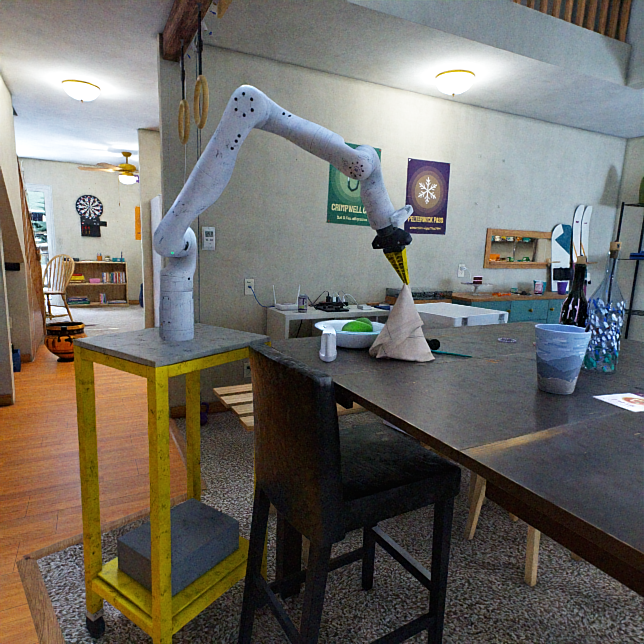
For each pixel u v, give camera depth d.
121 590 1.349
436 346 1.486
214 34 2.770
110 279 8.179
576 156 4.621
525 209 4.428
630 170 4.907
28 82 3.810
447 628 1.527
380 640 1.273
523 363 1.358
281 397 1.113
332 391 1.023
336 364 1.266
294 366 1.058
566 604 1.655
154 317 5.542
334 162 1.152
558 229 4.645
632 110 3.965
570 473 0.690
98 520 1.397
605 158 4.823
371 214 1.206
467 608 1.615
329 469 1.051
